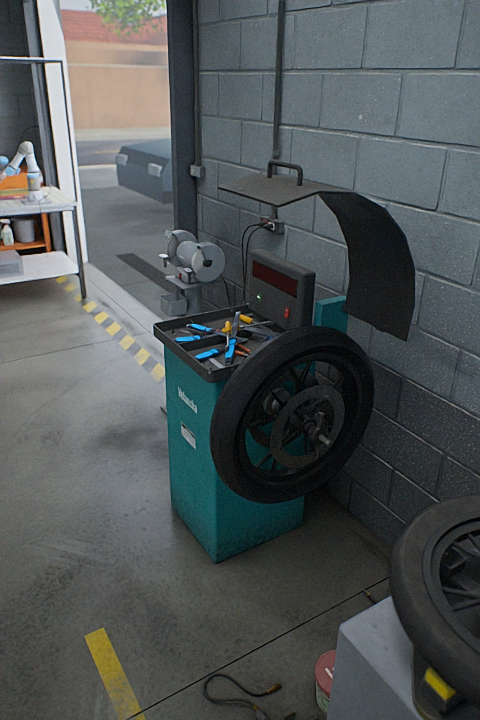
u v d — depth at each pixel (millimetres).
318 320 2067
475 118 1624
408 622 1123
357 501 2513
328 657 1779
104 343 4160
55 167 5487
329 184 2212
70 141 4423
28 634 1983
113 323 4499
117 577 2216
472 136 1645
